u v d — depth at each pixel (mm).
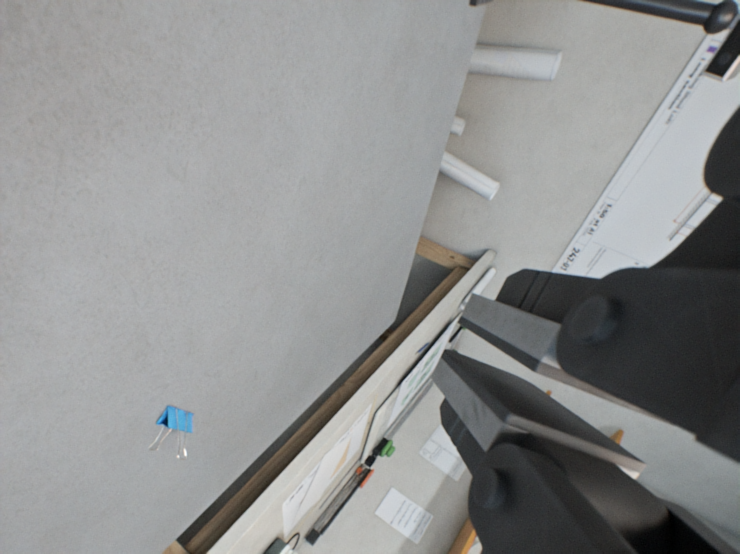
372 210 616
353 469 1598
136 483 500
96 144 260
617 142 1173
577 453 53
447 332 1520
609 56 1076
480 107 1332
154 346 399
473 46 595
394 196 652
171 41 263
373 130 503
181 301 395
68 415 359
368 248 678
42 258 270
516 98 1257
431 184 751
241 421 643
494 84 1270
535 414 58
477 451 65
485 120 1346
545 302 61
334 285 650
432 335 1416
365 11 385
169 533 651
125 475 473
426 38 489
